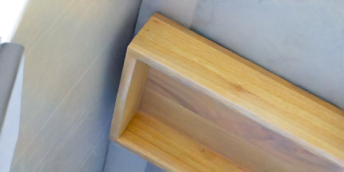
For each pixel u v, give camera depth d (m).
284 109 0.655
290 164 0.742
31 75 0.526
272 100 0.659
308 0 0.604
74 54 0.595
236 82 0.663
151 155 0.772
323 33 0.621
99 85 0.719
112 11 0.633
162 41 0.674
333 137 0.647
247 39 0.668
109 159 0.923
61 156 0.720
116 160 0.917
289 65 0.665
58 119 0.646
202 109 0.748
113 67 0.734
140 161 0.893
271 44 0.658
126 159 0.904
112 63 0.722
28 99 0.546
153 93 0.768
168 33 0.681
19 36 0.469
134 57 0.671
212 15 0.668
